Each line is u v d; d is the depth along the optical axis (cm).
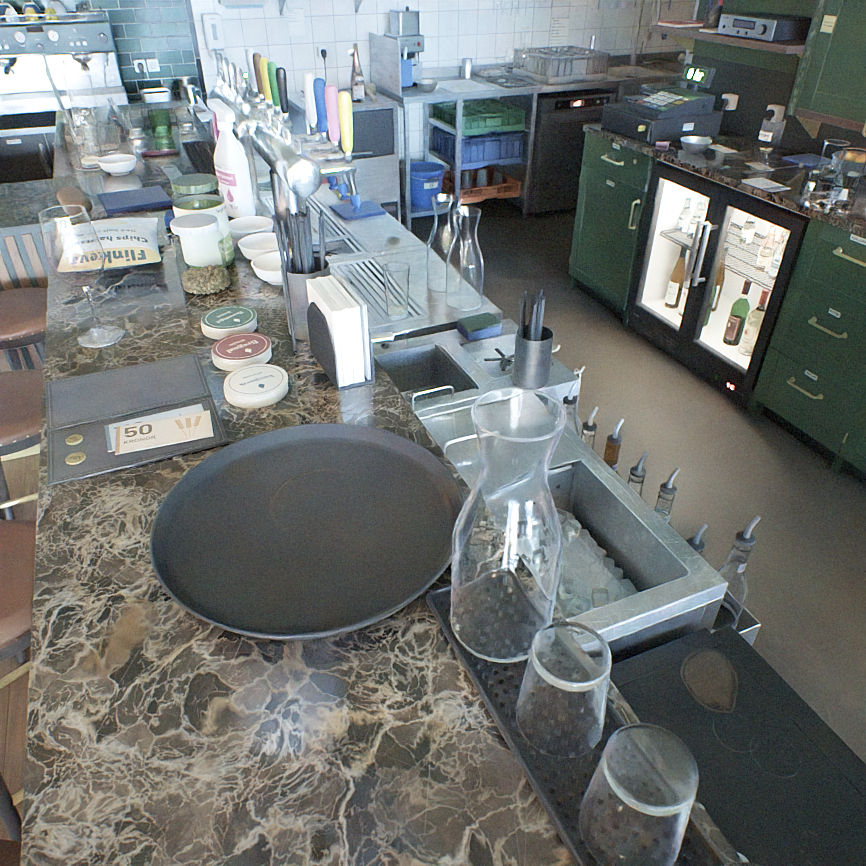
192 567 74.9
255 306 128.5
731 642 106.4
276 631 68.0
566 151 499.7
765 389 294.3
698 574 108.1
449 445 134.9
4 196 264.1
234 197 164.4
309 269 112.7
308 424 93.5
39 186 274.5
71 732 59.9
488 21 490.3
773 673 102.0
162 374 106.6
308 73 171.3
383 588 72.5
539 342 144.8
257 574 74.1
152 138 234.1
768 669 102.5
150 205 174.7
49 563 76.0
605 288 382.0
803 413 279.5
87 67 366.3
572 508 139.2
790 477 272.3
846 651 206.3
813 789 86.9
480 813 54.4
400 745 59.0
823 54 277.9
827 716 189.2
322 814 54.3
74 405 100.0
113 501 84.3
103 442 93.4
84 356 113.3
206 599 71.3
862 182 278.5
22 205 255.3
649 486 267.9
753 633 120.9
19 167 375.3
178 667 65.2
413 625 69.2
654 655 103.2
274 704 62.1
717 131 340.6
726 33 307.7
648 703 96.7
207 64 437.2
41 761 57.8
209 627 69.0
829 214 246.7
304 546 77.5
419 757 58.1
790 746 91.5
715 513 255.4
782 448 287.7
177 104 280.8
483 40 496.1
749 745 91.7
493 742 59.2
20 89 378.5
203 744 59.0
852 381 255.4
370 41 462.7
